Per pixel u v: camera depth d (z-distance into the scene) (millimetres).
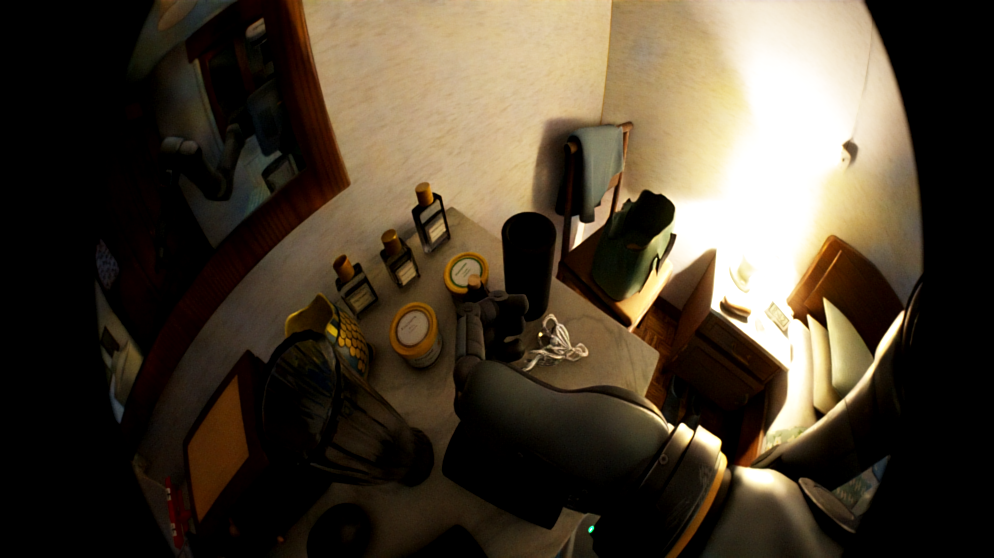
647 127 918
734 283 731
